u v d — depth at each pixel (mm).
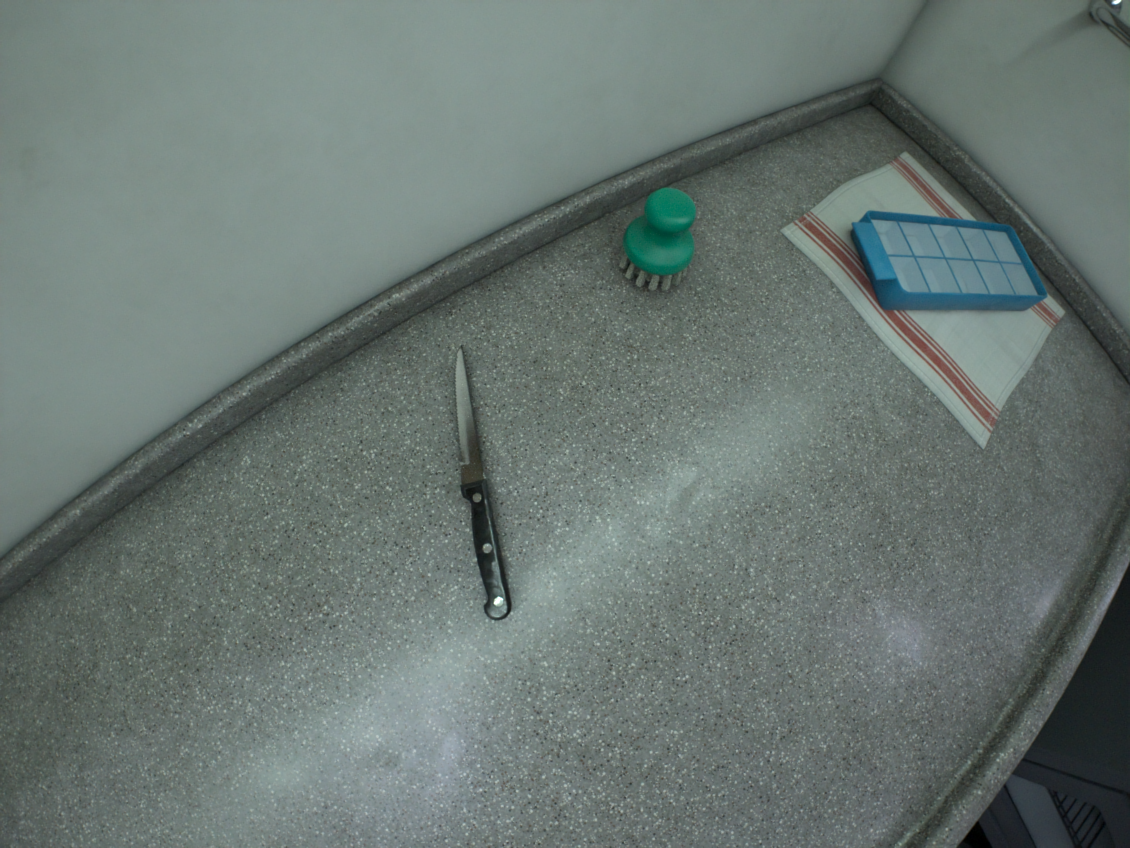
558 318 370
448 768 262
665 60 294
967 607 315
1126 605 437
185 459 305
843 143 479
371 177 243
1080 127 337
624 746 274
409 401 339
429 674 280
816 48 373
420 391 342
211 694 261
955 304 391
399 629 288
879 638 304
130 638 265
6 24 82
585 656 291
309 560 297
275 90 168
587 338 365
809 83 424
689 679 290
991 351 397
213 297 235
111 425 247
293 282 269
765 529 326
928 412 368
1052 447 369
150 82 131
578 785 264
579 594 304
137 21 111
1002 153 425
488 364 353
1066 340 417
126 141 141
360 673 277
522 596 301
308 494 311
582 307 374
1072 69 312
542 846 250
